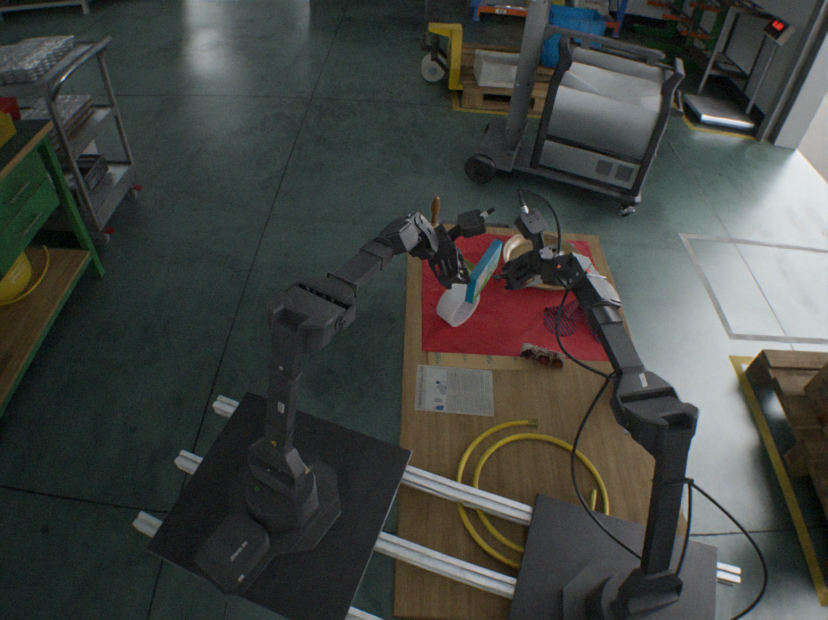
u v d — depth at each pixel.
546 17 2.517
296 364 0.738
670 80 2.398
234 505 0.942
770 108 3.667
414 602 0.882
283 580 0.863
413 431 1.122
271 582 0.860
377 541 0.927
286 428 0.795
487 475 1.058
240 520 0.880
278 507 0.874
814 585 1.541
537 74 4.005
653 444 0.686
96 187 2.574
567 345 1.306
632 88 2.493
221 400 1.115
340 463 1.024
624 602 0.723
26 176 1.823
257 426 1.070
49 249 2.276
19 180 1.784
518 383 1.221
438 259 1.036
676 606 0.844
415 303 1.382
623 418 0.721
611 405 0.748
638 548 0.921
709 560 0.902
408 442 1.104
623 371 0.766
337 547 0.910
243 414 1.088
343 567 0.886
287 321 0.726
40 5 5.120
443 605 0.880
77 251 2.274
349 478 1.003
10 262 1.776
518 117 2.888
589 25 3.825
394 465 1.027
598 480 1.045
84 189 2.277
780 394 1.968
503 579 0.887
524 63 2.648
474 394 1.194
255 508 0.865
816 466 1.742
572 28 3.855
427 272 1.464
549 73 4.006
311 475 0.918
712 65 4.133
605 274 1.498
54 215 2.380
